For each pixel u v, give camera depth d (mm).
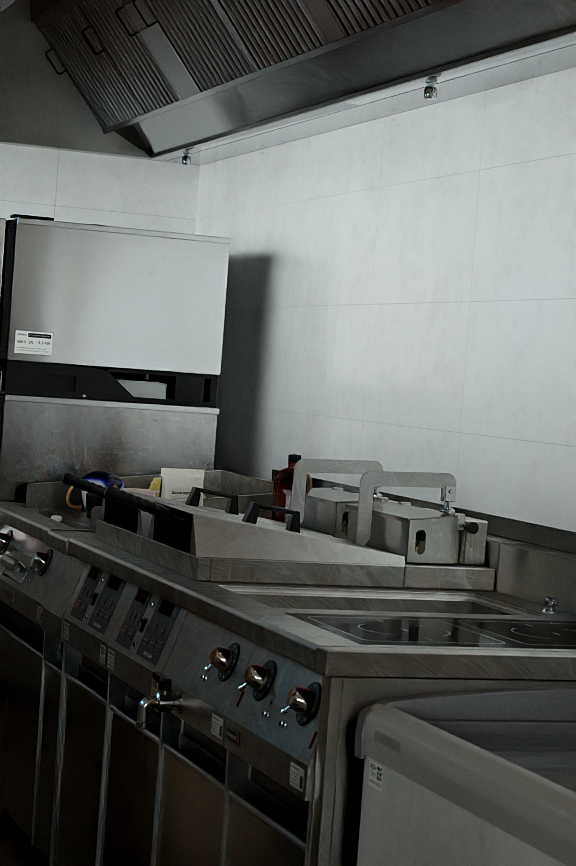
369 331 5034
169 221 6510
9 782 4939
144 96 5831
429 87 4357
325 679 2922
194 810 3494
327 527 4309
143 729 3824
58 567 4657
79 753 4291
